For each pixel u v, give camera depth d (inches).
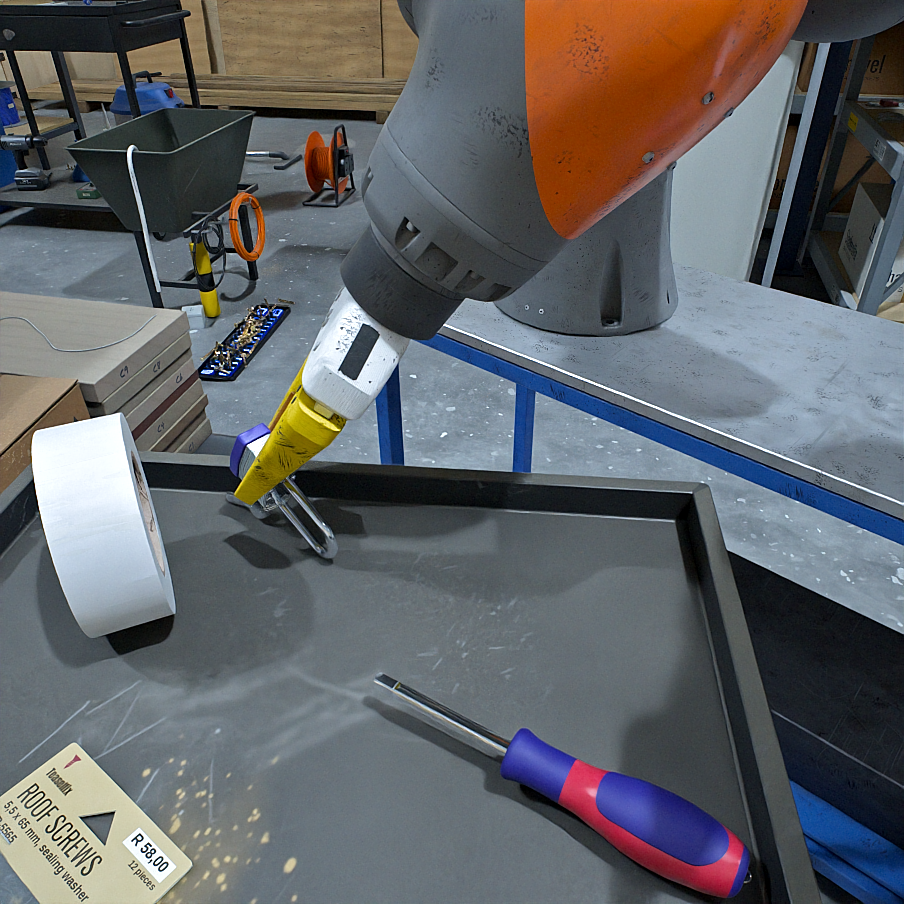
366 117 199.77
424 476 19.71
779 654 39.42
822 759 35.84
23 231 128.84
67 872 12.37
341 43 210.35
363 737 14.50
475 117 11.95
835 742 35.21
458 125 12.15
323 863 12.58
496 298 14.64
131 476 14.55
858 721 36.11
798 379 31.83
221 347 92.53
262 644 16.39
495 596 17.48
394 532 19.33
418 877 12.38
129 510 14.32
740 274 84.80
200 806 13.41
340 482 20.10
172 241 124.02
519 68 11.32
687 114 11.72
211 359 87.71
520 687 15.40
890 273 86.88
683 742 14.34
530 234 13.13
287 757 14.17
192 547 18.95
